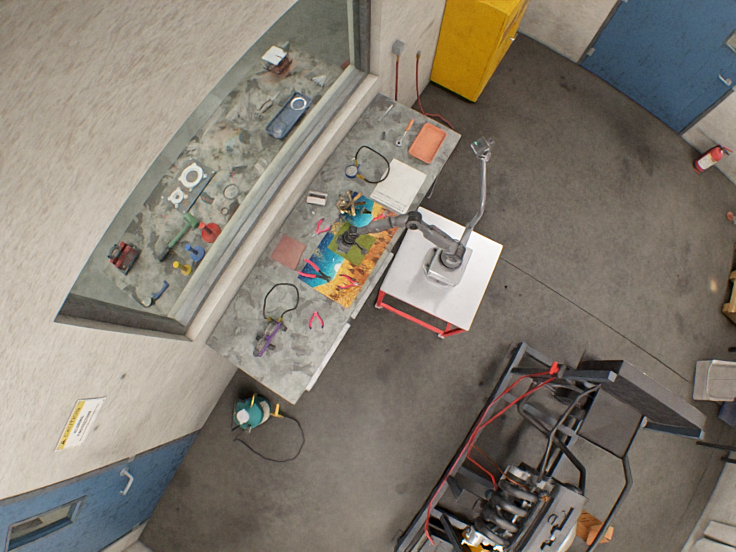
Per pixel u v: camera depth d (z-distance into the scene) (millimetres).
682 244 3076
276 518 2615
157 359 1594
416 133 2274
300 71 2376
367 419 2785
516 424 2768
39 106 566
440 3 2353
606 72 3337
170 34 771
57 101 601
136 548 2412
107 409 1363
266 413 2615
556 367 1943
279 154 2080
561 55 3508
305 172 2056
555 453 2712
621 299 2968
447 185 3170
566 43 3341
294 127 2283
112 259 1959
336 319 2043
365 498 2656
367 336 2914
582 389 1957
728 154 2818
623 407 1811
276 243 2129
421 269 2191
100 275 3007
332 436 2757
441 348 2895
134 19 653
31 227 694
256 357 1999
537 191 3166
